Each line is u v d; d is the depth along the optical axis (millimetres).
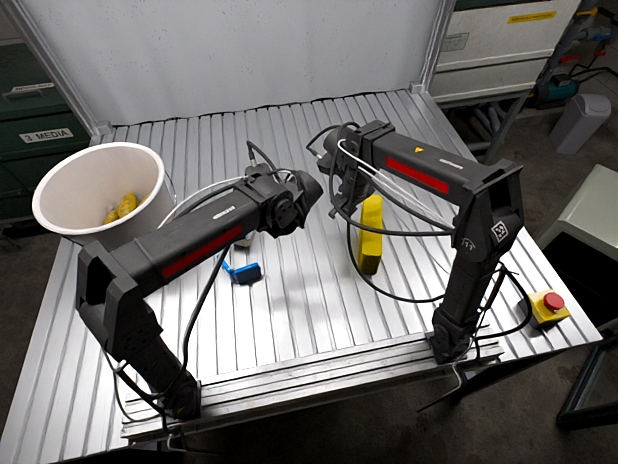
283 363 722
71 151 1558
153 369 476
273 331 816
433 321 664
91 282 395
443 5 1120
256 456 1401
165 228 405
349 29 1166
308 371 712
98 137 1245
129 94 1201
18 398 727
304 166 1138
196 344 790
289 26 1121
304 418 1480
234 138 1229
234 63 1178
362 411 1493
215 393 689
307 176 563
